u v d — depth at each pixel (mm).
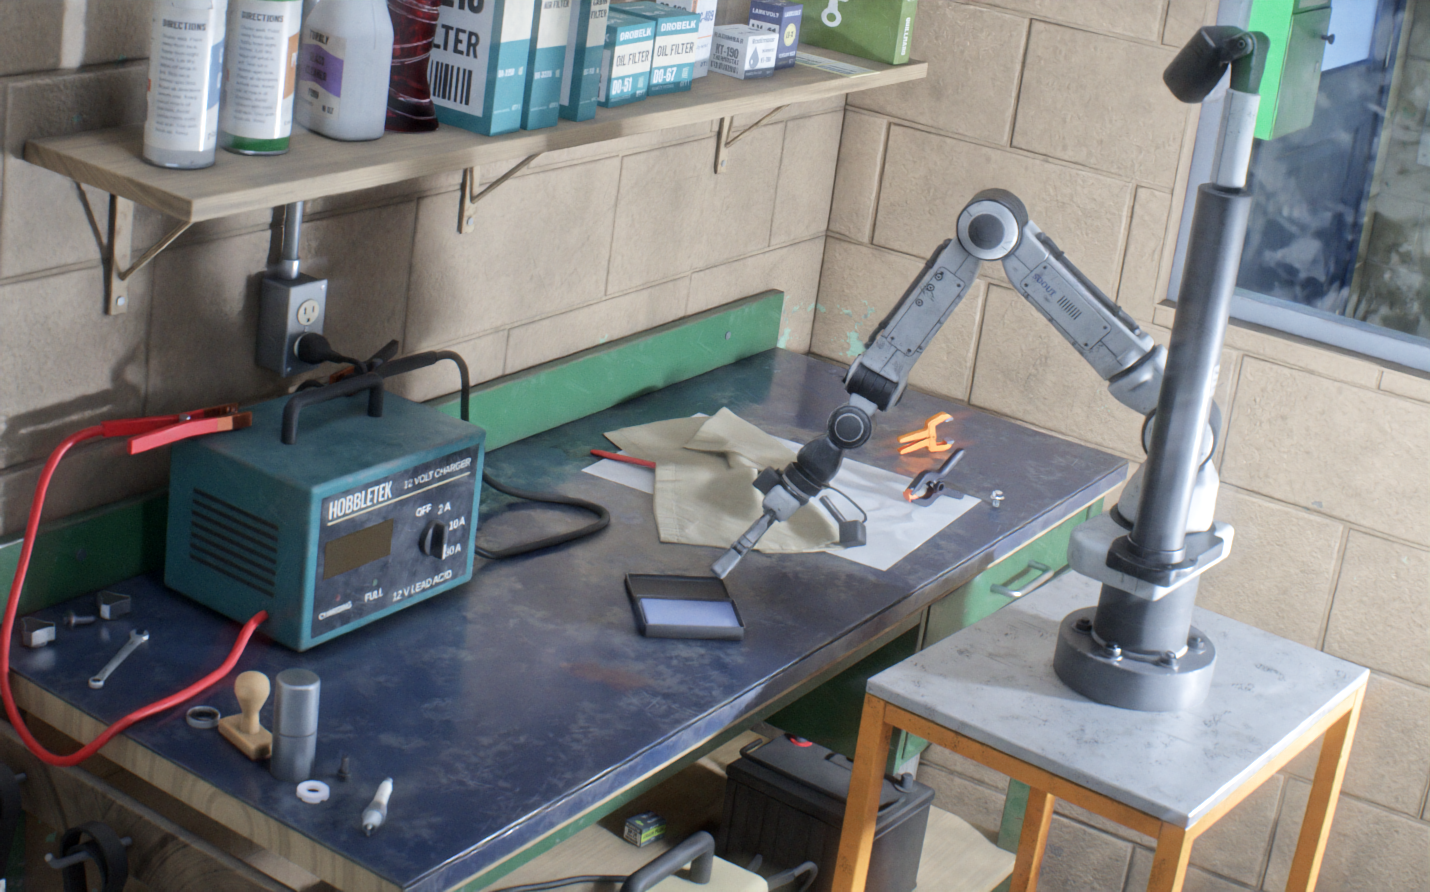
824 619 2389
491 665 2176
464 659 2180
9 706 1985
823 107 3310
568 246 2827
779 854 2924
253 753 1915
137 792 2348
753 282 3252
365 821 1822
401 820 1861
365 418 2284
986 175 3245
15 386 2078
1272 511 3056
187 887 1900
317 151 2125
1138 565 2128
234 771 1898
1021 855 2657
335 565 2135
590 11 2372
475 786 1937
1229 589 3103
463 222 2616
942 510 2749
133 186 1942
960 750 2169
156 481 2275
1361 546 2989
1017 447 3012
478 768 1970
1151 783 2073
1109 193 3141
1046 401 3231
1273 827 3104
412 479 2213
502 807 1908
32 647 2060
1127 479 3173
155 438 2105
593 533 2537
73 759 1915
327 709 2036
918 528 2680
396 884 1764
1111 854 3249
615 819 3084
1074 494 2877
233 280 2311
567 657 2217
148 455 2256
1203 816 2055
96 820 1960
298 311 2335
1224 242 2071
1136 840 3224
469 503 2306
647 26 2524
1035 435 3069
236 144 2073
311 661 2127
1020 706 2207
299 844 1825
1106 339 2231
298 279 2356
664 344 3037
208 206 1921
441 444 2247
